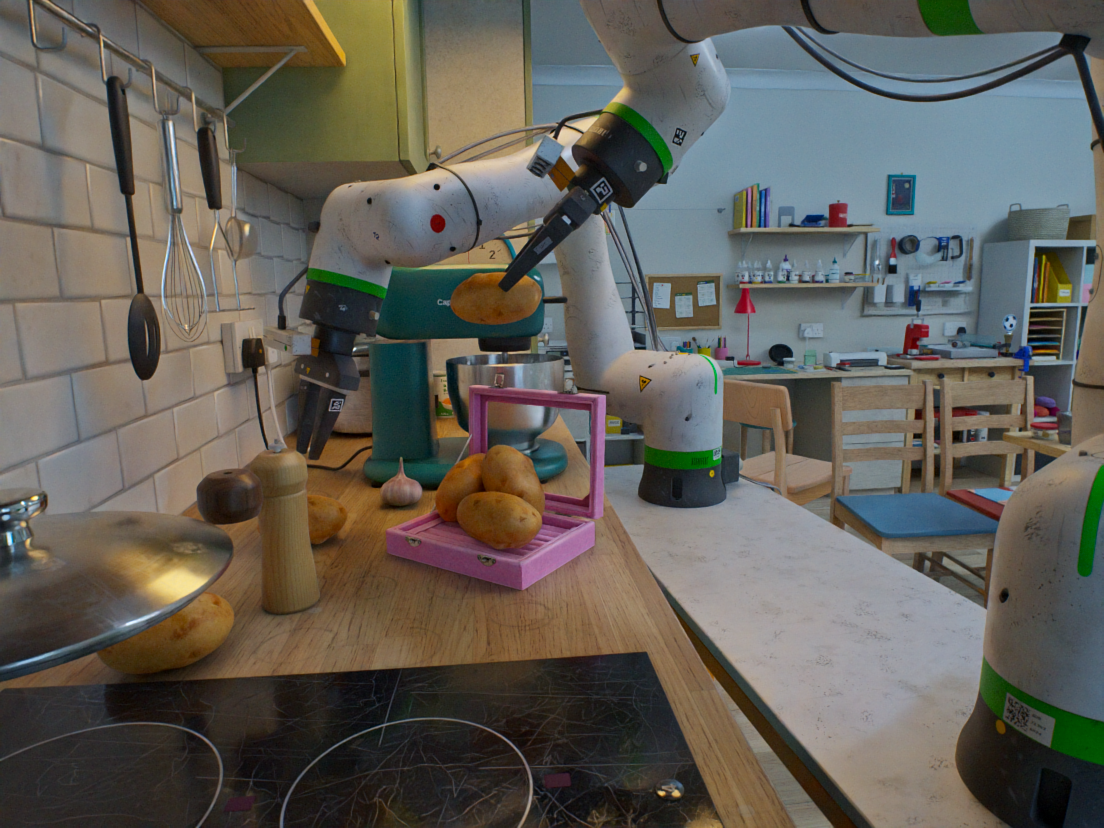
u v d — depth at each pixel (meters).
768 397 2.597
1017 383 2.567
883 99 4.091
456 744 0.459
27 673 0.292
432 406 1.169
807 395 4.153
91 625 0.308
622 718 0.485
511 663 0.560
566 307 1.257
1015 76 0.514
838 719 0.581
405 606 0.678
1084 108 4.225
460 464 0.861
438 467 1.079
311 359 0.912
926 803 0.481
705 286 4.165
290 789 0.417
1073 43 0.457
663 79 0.737
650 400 1.166
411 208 0.759
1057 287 4.032
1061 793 0.443
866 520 2.236
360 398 1.437
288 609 0.661
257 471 0.640
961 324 4.358
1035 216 3.970
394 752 0.452
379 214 0.771
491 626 0.635
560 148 0.746
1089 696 0.419
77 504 0.721
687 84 0.743
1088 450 0.478
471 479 0.844
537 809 0.399
